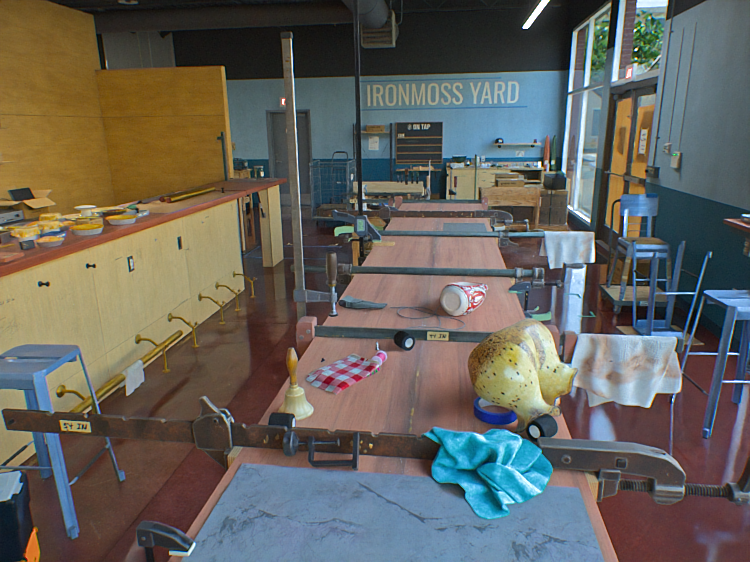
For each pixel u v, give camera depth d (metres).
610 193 7.831
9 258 2.685
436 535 0.864
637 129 6.756
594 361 1.583
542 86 10.838
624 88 7.044
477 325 1.782
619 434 3.070
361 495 0.961
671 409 3.331
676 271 4.524
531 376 1.123
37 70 5.922
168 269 4.334
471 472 1.021
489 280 2.300
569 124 10.615
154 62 11.775
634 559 2.187
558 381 1.186
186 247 4.622
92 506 2.544
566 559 0.812
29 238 3.153
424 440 1.054
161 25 8.405
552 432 1.108
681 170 5.218
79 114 6.606
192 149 6.979
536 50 10.675
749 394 3.500
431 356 1.546
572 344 1.590
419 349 1.596
